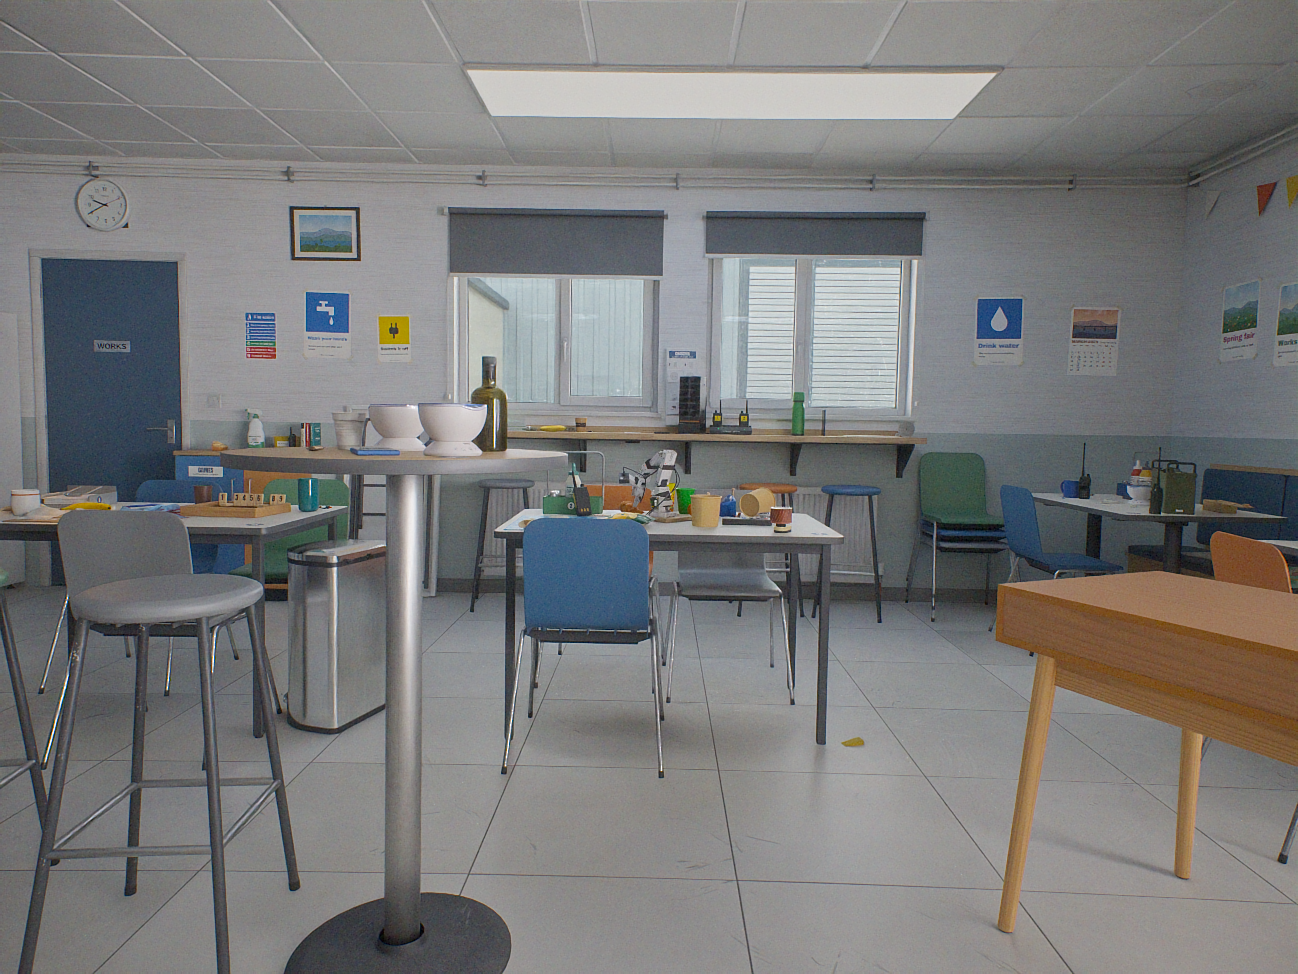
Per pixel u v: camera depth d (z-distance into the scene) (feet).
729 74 12.713
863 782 8.858
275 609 16.333
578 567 8.819
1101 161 16.899
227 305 17.876
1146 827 8.049
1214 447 16.370
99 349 17.978
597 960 5.893
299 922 6.303
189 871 6.994
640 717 10.654
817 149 16.339
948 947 6.129
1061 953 6.106
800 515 11.704
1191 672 5.189
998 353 17.650
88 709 10.763
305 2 10.957
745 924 6.340
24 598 17.088
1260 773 9.401
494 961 5.794
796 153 16.556
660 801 8.323
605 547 8.759
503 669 12.605
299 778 8.760
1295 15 11.061
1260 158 15.375
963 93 13.359
